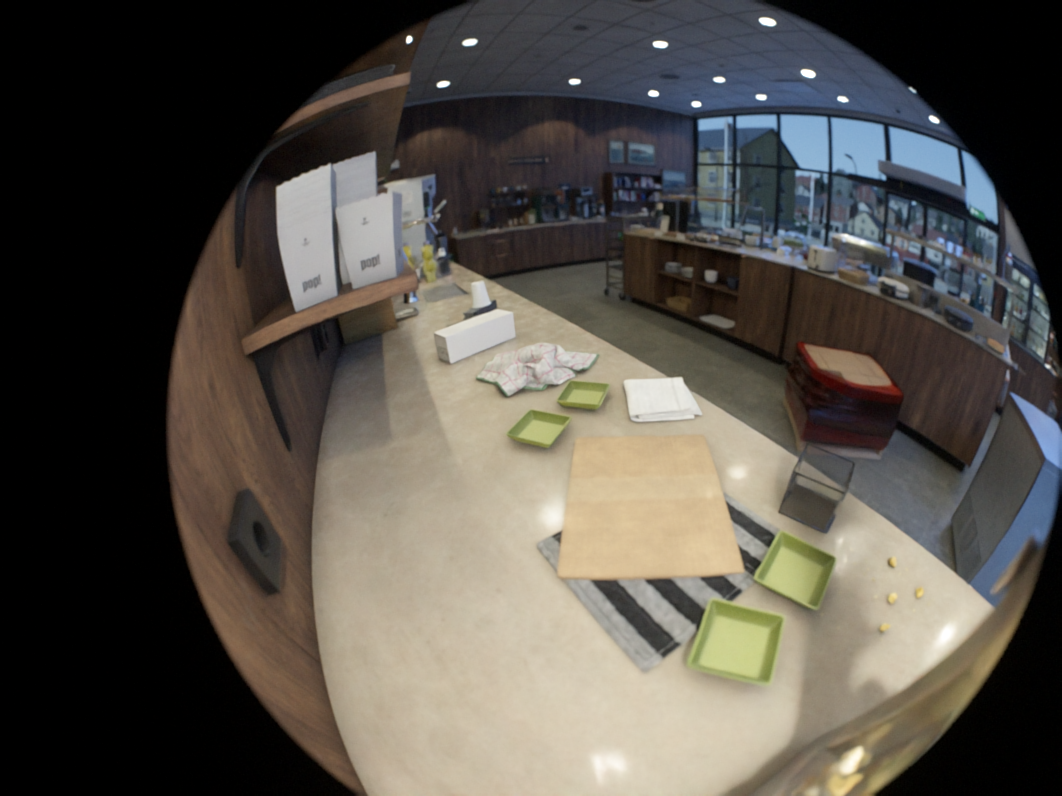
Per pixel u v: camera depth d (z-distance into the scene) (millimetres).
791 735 240
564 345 1002
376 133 441
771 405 2549
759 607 375
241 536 204
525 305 1355
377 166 750
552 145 5986
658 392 746
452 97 4396
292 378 533
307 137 278
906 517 1587
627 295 4969
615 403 745
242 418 293
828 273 2436
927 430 1989
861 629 326
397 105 338
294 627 257
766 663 306
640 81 4782
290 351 540
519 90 4903
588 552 440
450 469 579
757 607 375
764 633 341
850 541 439
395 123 426
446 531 471
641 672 320
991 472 1131
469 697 285
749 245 3385
